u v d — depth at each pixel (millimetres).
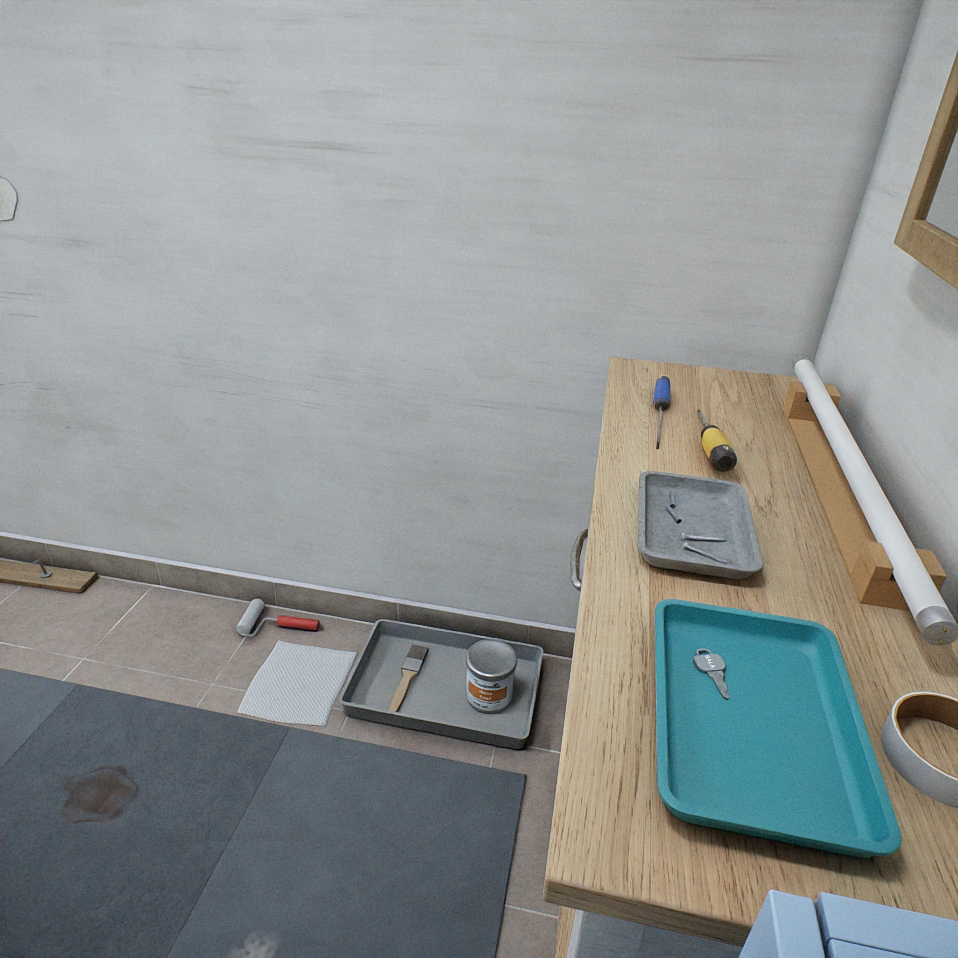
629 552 708
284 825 1277
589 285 1229
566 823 454
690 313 1219
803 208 1102
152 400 1547
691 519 757
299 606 1765
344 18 1098
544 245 1210
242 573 1758
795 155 1069
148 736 1430
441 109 1136
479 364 1346
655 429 950
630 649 591
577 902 429
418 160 1182
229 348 1440
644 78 1058
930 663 591
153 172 1285
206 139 1236
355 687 1554
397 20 1085
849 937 269
